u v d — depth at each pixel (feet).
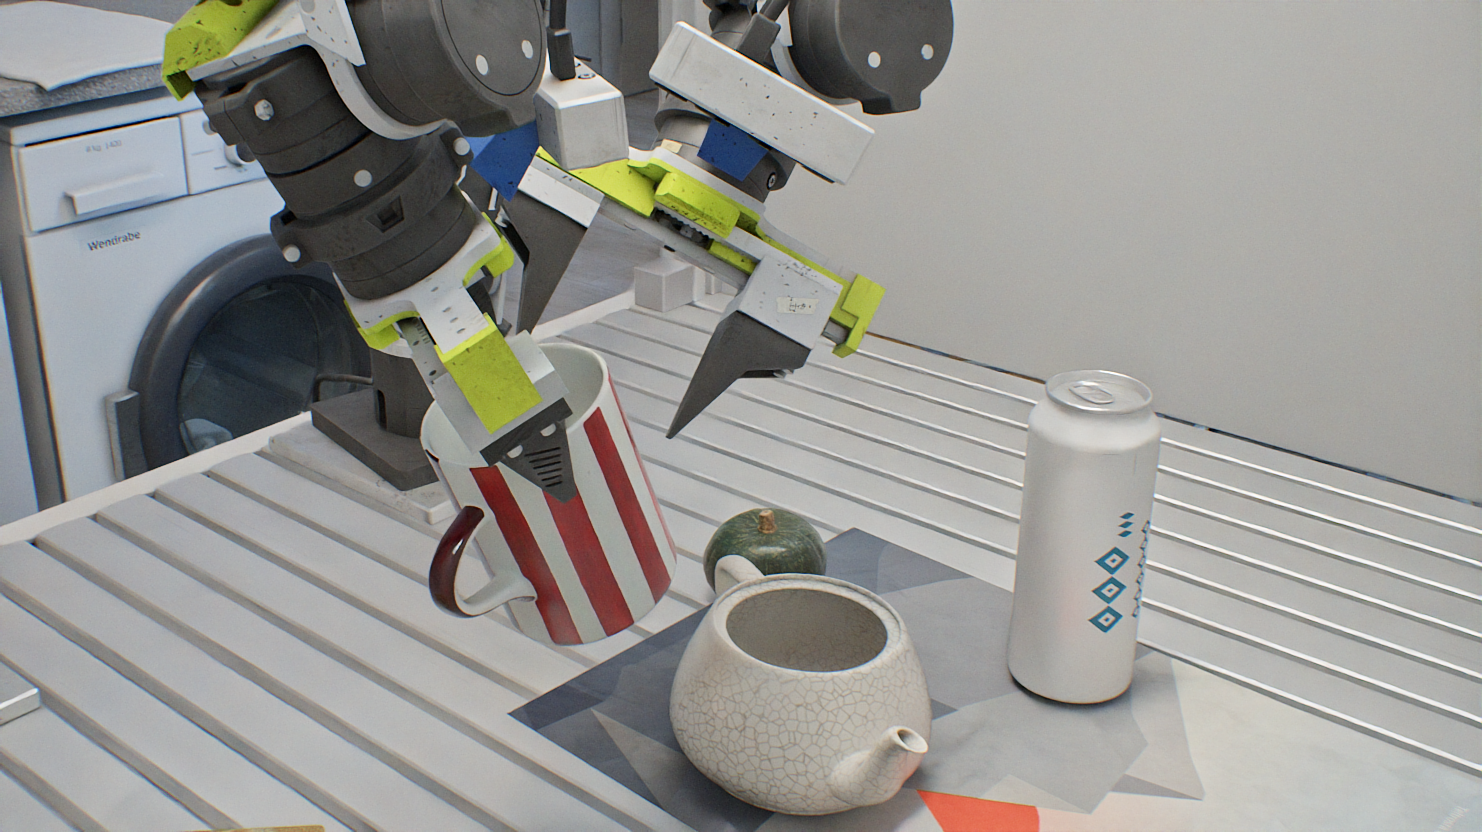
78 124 6.302
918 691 2.565
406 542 3.437
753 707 2.481
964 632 3.081
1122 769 2.682
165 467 3.811
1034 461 2.736
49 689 2.934
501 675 2.974
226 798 2.634
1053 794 2.622
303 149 1.828
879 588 3.237
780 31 2.216
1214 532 3.445
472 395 1.770
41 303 6.382
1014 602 2.874
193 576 3.365
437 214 1.918
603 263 13.381
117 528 3.540
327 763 2.719
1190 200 3.805
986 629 3.091
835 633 2.824
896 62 2.184
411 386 3.662
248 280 6.909
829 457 3.839
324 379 4.165
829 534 3.453
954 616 3.136
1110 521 2.692
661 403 4.109
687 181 2.261
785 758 2.465
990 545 3.411
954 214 4.257
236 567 3.343
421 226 1.906
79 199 6.276
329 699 2.895
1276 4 3.543
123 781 2.678
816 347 4.456
